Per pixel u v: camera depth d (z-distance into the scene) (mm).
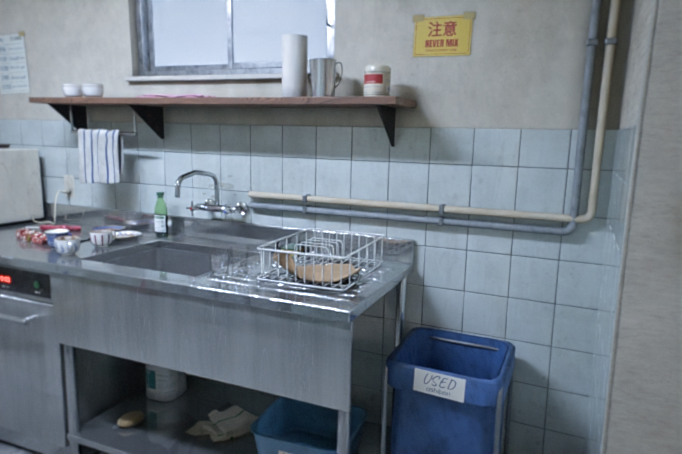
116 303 1779
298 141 2098
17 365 2083
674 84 964
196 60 2339
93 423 2074
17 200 2553
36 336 2014
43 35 2564
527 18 1707
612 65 1606
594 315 1755
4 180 2489
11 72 2685
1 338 2098
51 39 2548
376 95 1781
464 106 1825
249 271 1801
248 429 2018
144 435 1996
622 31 1610
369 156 1987
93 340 1849
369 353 2112
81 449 2109
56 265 1851
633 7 1590
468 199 1862
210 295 1599
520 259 1822
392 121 1892
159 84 2335
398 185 1958
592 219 1714
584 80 1640
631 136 1186
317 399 1513
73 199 2648
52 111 2619
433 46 1834
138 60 2413
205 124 2265
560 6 1665
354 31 1943
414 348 1870
